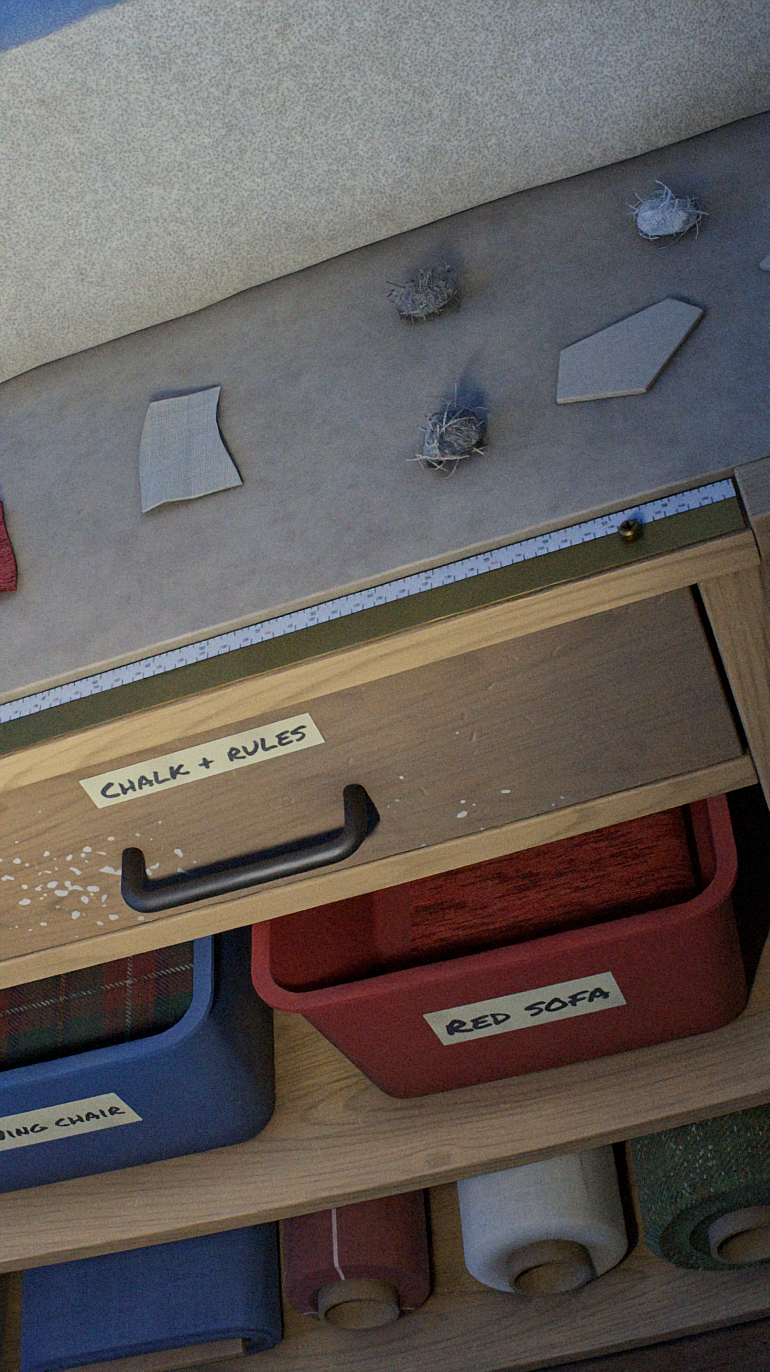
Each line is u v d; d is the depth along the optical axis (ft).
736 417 2.449
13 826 2.725
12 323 3.136
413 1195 4.407
